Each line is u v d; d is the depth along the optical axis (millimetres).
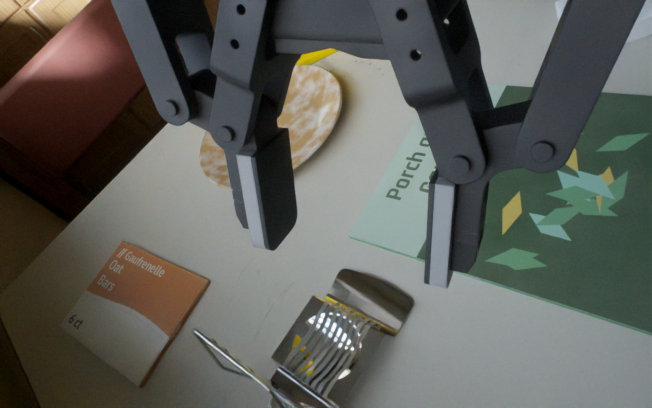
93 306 593
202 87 157
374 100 598
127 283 591
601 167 420
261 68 137
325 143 592
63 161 1018
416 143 524
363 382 408
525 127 117
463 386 374
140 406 490
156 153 737
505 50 552
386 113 576
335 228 512
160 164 716
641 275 360
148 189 694
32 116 956
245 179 160
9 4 1607
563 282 380
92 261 655
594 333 356
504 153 128
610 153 424
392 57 116
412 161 512
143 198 686
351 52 126
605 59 104
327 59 687
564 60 107
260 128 157
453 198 135
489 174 132
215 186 634
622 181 406
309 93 647
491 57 555
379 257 470
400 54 115
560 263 390
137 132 2023
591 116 452
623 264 369
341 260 486
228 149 155
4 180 1764
